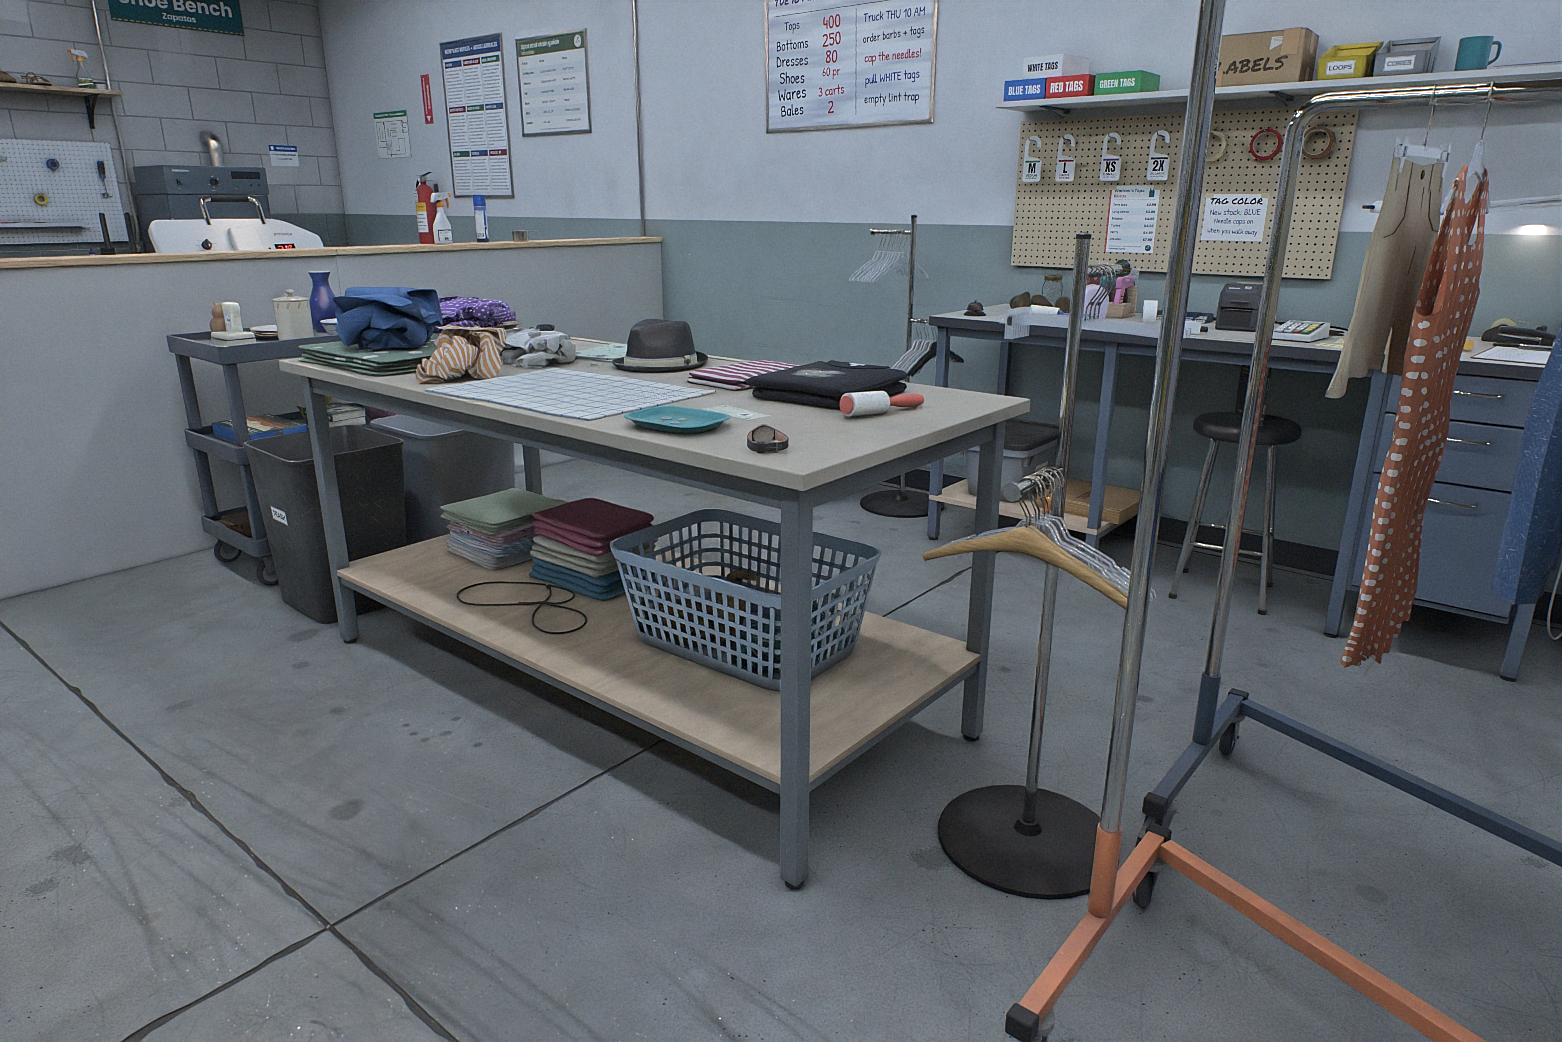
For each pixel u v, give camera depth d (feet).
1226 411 12.071
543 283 15.776
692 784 7.527
